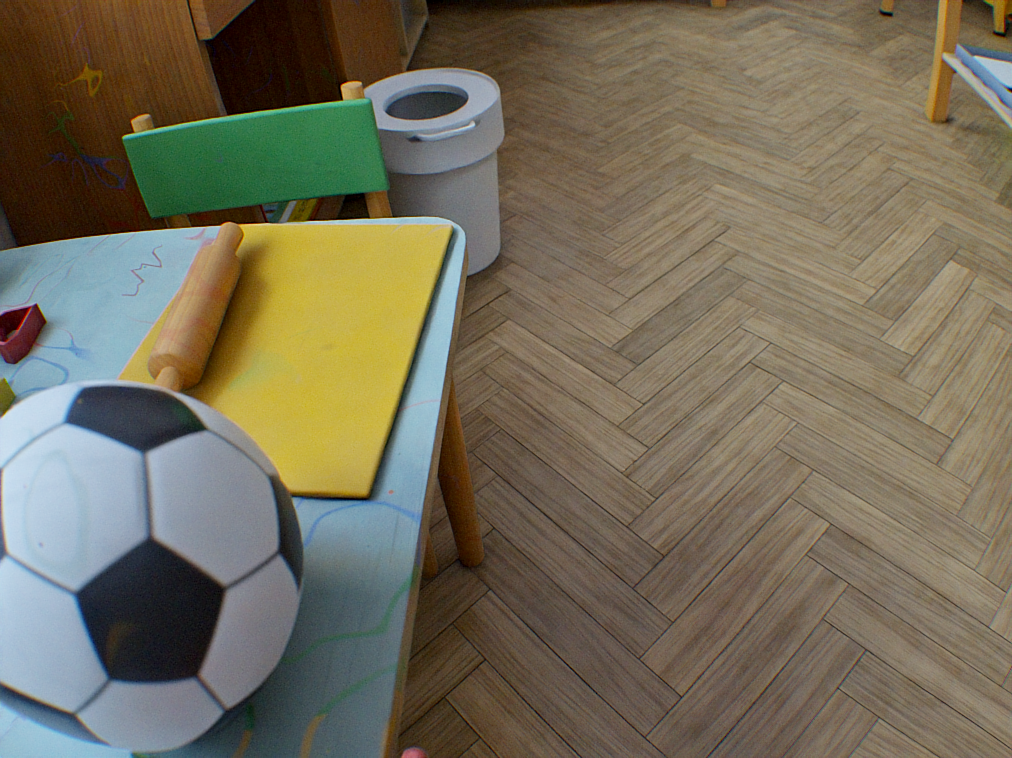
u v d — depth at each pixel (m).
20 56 0.717
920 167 1.478
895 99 1.738
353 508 0.375
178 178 0.730
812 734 0.680
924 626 0.749
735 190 1.451
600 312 1.196
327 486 0.379
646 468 0.947
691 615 0.792
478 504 0.924
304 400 0.428
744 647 0.760
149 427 0.236
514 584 0.836
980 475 0.890
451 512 0.780
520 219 1.432
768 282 1.221
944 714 0.661
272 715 0.296
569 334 1.160
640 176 1.522
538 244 1.361
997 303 1.138
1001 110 1.277
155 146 0.704
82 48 0.721
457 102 1.272
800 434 0.970
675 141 1.626
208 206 0.753
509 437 1.005
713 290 1.216
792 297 1.186
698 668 0.747
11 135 0.794
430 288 0.504
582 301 1.223
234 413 0.425
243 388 0.440
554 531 0.885
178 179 0.730
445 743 0.709
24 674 0.193
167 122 0.798
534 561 0.857
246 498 0.247
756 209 1.392
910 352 1.070
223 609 0.227
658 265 1.281
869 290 1.185
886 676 0.714
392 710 0.299
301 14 1.125
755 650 0.756
